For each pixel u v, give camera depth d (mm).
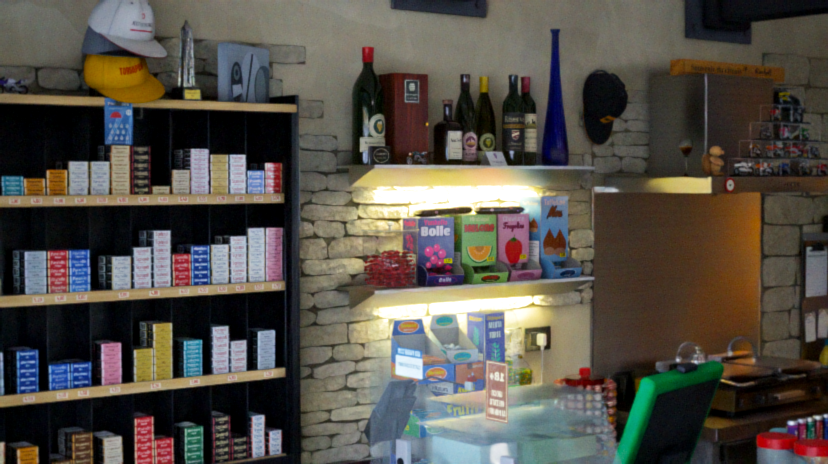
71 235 3517
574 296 4689
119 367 3501
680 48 5015
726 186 4426
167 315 3613
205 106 3567
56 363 3420
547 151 4605
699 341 5130
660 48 4946
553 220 4436
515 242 4357
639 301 4912
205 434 3708
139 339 3649
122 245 3554
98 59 3407
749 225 5297
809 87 5521
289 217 3794
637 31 4867
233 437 3725
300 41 3967
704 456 4388
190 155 3613
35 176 3410
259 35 3879
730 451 4384
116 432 3615
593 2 4722
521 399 4405
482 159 4203
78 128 3475
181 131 3709
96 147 3553
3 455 3311
